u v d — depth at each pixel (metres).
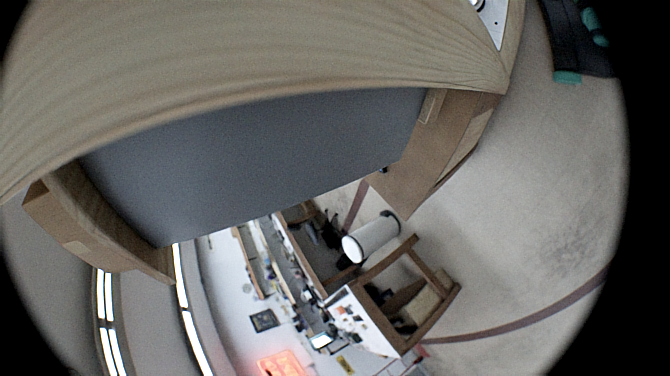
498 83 0.315
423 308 0.995
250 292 2.594
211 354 1.240
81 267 0.378
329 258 3.292
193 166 0.114
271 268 2.824
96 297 0.359
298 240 3.577
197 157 0.112
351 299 1.179
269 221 3.883
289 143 0.147
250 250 3.293
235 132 0.117
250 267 2.800
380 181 0.655
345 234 2.923
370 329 0.998
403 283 1.805
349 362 1.664
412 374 1.329
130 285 0.811
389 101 0.178
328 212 3.305
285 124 0.134
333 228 3.012
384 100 0.173
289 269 3.067
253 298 2.540
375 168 0.252
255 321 2.165
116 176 0.081
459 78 0.143
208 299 2.352
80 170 0.059
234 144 0.122
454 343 0.946
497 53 0.188
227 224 0.169
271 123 0.128
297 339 2.021
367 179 0.722
